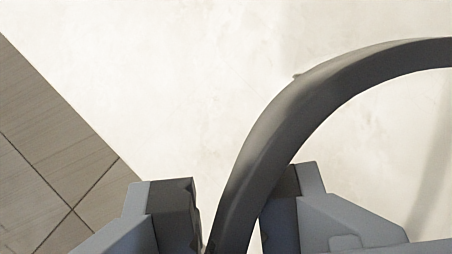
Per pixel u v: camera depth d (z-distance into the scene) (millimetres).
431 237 262
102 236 124
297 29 272
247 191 121
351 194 269
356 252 97
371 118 266
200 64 283
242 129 279
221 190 283
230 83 280
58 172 1300
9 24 306
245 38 277
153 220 132
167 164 289
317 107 122
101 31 294
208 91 283
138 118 291
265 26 275
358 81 124
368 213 119
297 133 122
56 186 1303
